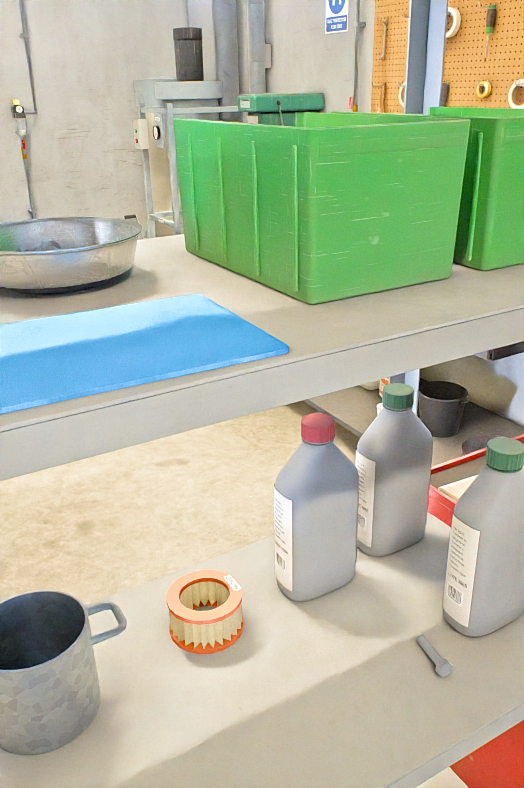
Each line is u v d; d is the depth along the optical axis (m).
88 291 0.571
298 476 0.819
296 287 0.526
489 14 2.755
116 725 0.719
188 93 4.313
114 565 2.549
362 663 0.789
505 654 0.798
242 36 4.452
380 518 0.934
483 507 0.758
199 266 0.642
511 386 3.156
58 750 0.693
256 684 0.765
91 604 0.888
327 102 3.851
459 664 0.785
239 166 0.561
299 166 0.488
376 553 0.957
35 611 0.754
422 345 0.477
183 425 0.400
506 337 0.519
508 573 0.797
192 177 0.638
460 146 0.537
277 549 0.876
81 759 0.683
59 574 2.508
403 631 0.834
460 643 0.815
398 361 0.470
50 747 0.688
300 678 0.771
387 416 0.906
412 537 0.976
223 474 3.130
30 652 0.772
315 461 0.819
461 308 0.510
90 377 0.393
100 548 2.645
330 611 0.868
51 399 0.369
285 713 0.729
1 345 0.445
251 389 0.416
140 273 0.622
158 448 3.365
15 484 3.084
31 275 0.532
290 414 3.684
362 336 0.458
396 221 0.532
